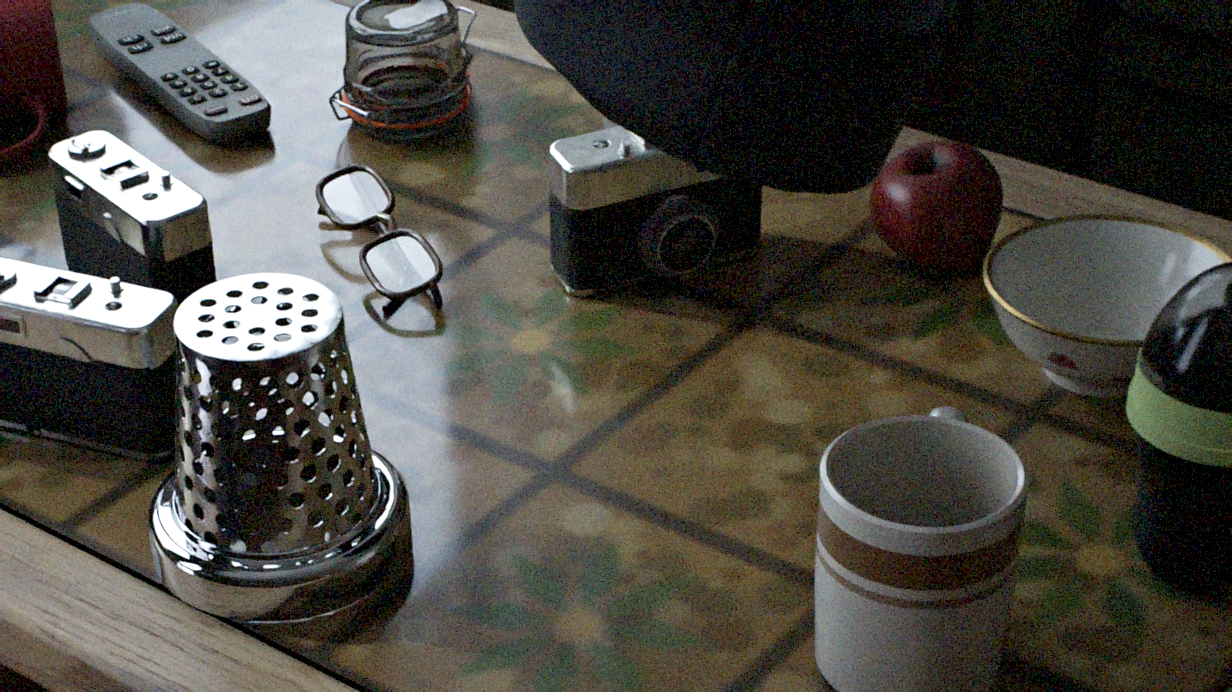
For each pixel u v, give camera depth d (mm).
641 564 1042
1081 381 1110
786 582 1026
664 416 1134
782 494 1078
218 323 996
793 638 996
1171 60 2152
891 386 1143
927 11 931
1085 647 980
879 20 965
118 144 1229
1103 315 1163
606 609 1018
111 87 1456
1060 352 1091
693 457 1105
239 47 1491
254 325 993
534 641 1004
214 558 1022
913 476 965
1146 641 981
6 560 1070
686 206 1201
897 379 1148
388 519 1039
